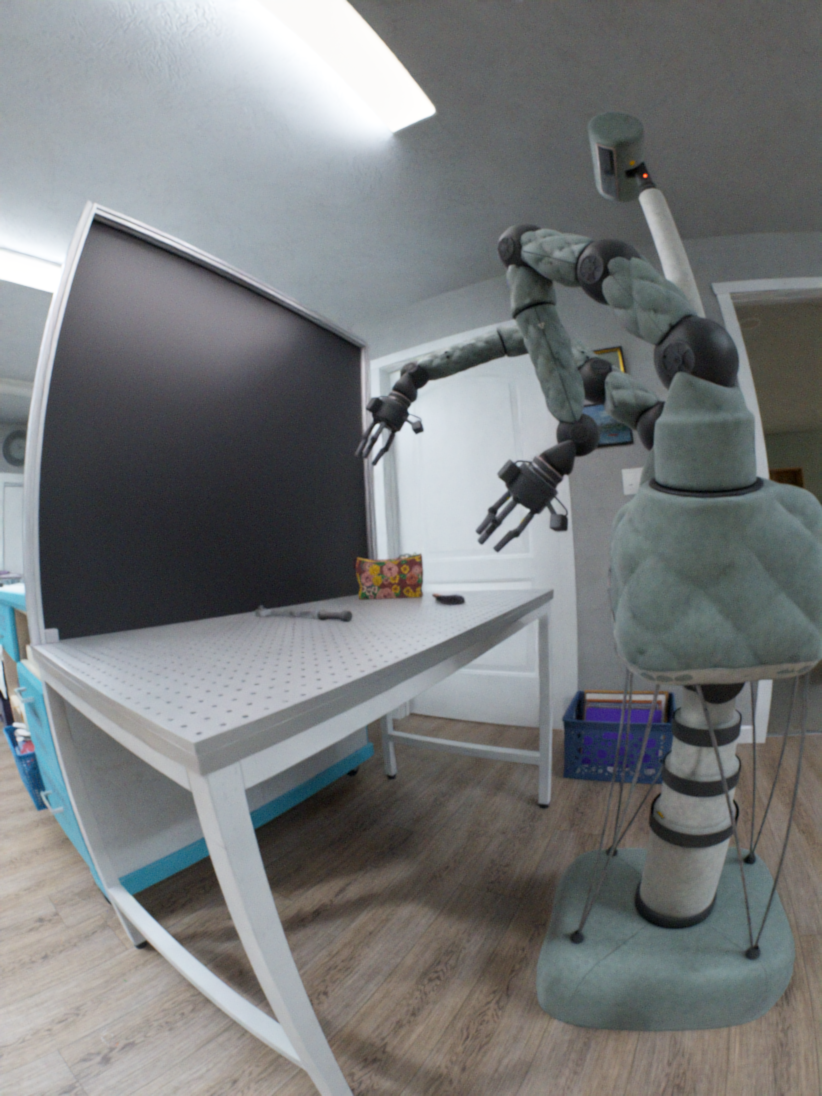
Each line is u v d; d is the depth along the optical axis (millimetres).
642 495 535
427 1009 558
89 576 752
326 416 1490
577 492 1873
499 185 1323
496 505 780
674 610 495
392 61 702
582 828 1180
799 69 441
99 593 771
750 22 361
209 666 525
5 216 831
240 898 296
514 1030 486
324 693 419
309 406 1411
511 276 640
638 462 1736
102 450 782
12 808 1006
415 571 1383
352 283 1996
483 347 974
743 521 440
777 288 1330
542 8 522
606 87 783
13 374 1998
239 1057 387
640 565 528
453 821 1311
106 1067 256
